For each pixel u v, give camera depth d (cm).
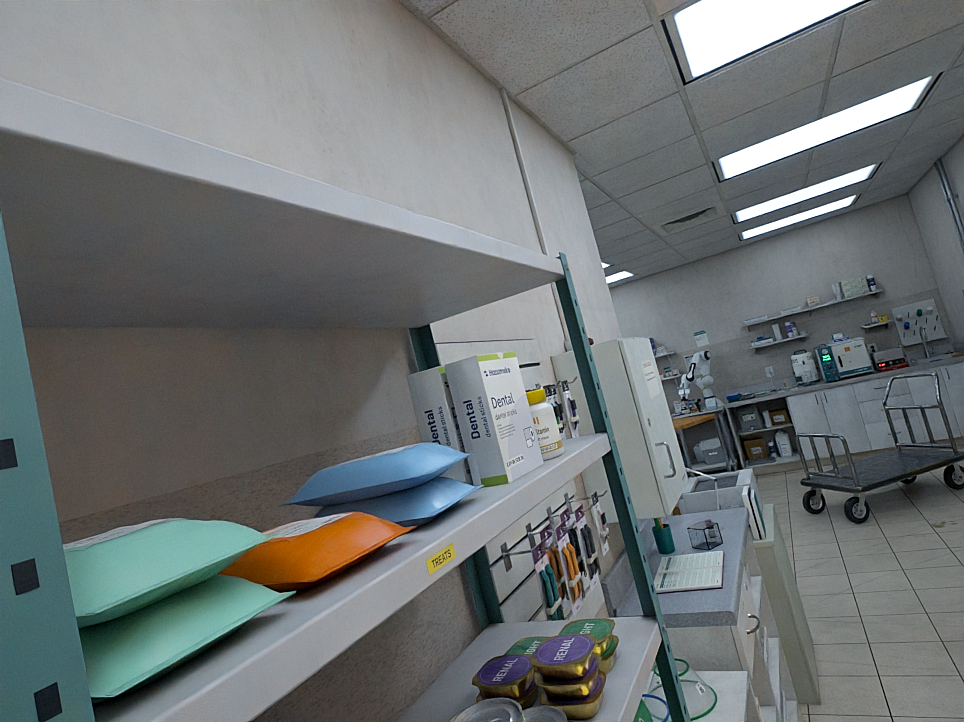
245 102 92.0
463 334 136.3
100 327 62.9
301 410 85.4
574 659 72.7
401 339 113.1
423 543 47.7
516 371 77.8
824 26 222.6
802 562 397.3
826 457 635.6
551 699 74.2
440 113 157.9
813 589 353.8
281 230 46.9
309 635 34.1
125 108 72.7
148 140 33.3
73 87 67.4
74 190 33.1
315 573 40.2
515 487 64.3
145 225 39.9
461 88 176.6
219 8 92.3
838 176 475.5
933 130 409.0
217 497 69.9
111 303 54.3
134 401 64.1
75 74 68.0
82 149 29.7
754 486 293.3
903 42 254.2
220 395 74.0
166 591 31.6
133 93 74.3
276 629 34.5
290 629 33.8
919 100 340.8
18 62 62.6
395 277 71.3
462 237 66.9
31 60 63.9
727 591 166.5
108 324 60.7
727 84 251.9
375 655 85.7
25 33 64.1
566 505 159.2
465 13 163.8
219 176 37.2
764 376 708.2
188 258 47.9
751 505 261.8
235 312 68.8
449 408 72.1
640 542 96.3
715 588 170.1
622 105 246.5
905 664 259.8
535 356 167.7
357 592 38.5
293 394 84.9
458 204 152.8
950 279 579.2
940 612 294.3
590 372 100.3
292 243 50.5
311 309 77.0
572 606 128.2
